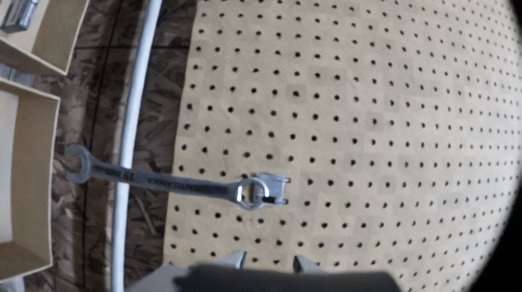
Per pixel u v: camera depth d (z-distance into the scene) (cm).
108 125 40.1
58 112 42.5
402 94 31.0
